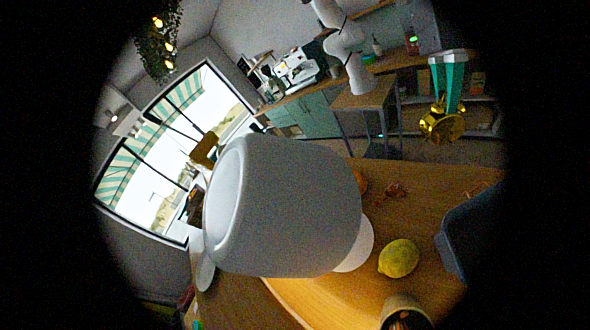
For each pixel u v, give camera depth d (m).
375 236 0.282
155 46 0.516
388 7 0.653
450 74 0.096
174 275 1.518
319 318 0.213
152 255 1.296
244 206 0.068
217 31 1.580
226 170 0.107
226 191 0.092
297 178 0.089
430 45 0.099
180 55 1.433
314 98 1.470
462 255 0.132
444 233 0.119
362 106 0.634
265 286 0.231
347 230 0.105
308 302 0.253
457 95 0.104
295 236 0.078
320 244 0.089
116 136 0.950
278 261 0.075
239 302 0.206
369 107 0.607
